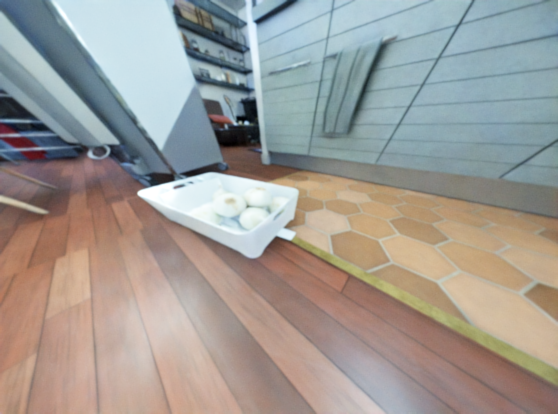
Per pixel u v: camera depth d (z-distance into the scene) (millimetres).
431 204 578
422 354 192
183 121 652
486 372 178
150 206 546
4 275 289
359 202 589
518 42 335
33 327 214
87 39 364
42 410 152
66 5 328
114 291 262
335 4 460
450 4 354
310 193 668
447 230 429
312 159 949
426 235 408
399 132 561
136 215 489
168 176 883
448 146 506
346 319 226
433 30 388
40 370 177
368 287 273
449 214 511
